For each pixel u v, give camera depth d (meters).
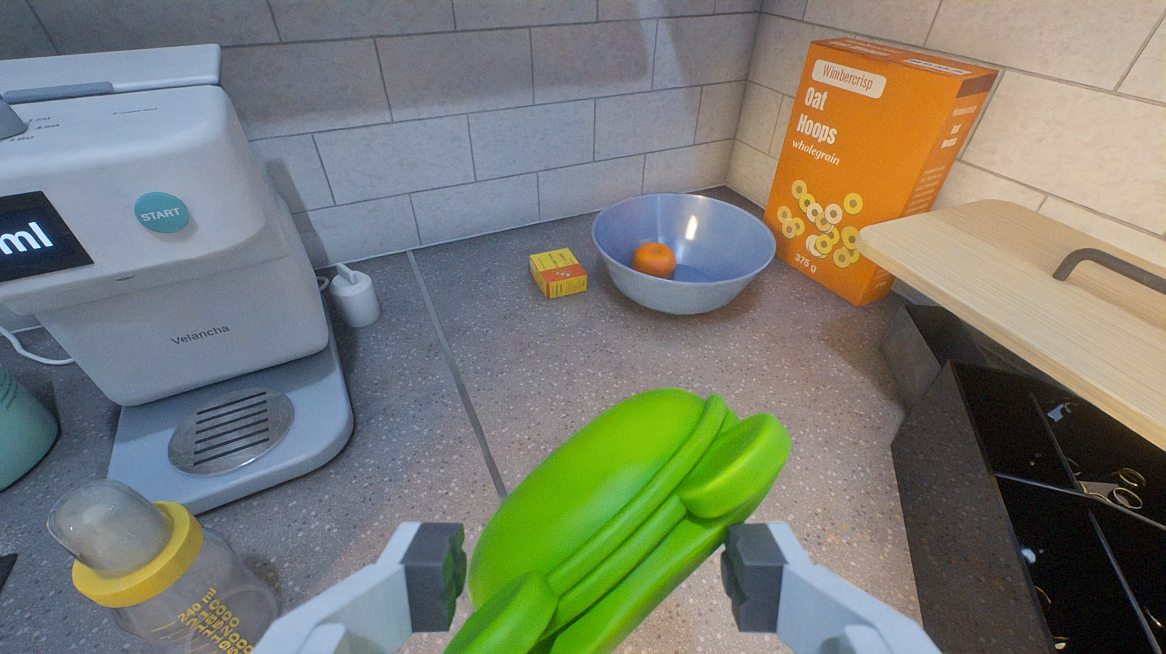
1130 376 0.324
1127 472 0.421
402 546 0.111
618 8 0.698
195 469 0.432
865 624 0.089
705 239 0.738
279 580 0.395
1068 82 0.485
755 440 0.108
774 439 0.109
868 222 0.628
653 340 0.623
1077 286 0.403
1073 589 0.324
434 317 0.650
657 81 0.789
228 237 0.338
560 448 0.151
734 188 0.959
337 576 0.398
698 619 0.378
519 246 0.790
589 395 0.551
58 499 0.445
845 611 0.092
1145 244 0.466
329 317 0.623
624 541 0.115
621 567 0.112
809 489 0.465
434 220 0.767
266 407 0.487
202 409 0.483
